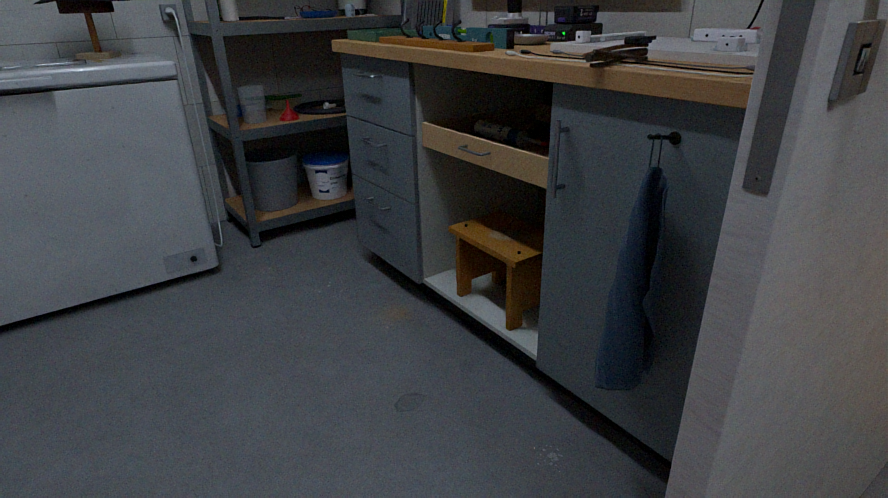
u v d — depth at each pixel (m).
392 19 2.482
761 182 0.403
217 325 1.868
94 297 1.962
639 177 1.029
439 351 1.701
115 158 1.857
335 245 2.459
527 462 1.287
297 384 1.570
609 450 1.315
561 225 1.236
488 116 1.803
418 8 2.413
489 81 1.781
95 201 1.864
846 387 0.732
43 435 1.405
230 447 1.353
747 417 0.518
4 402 1.527
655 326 1.020
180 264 2.102
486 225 1.697
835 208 0.470
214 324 1.875
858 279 0.589
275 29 2.197
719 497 0.551
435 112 1.695
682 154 0.944
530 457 1.301
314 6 2.690
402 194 1.822
